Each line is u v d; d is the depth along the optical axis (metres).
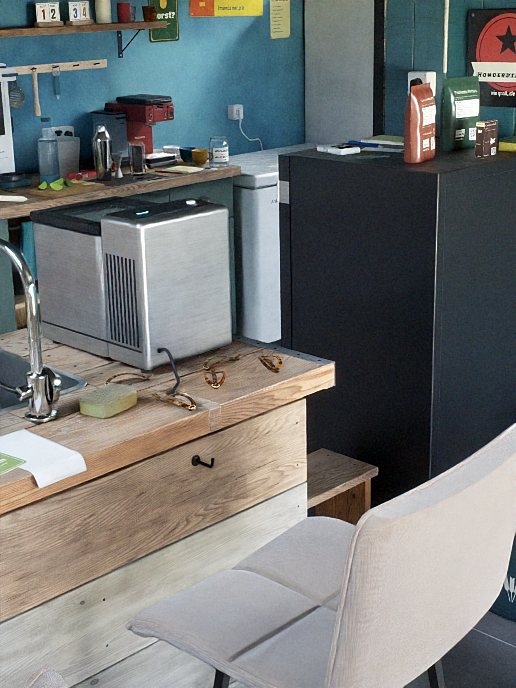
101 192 4.636
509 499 1.796
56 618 2.045
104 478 2.061
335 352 3.159
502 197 3.007
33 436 2.019
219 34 5.719
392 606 1.604
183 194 5.001
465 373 3.051
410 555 1.586
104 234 2.297
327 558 2.048
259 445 2.345
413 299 2.924
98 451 1.970
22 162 5.048
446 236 2.861
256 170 5.350
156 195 4.892
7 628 1.970
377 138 3.326
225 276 2.408
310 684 1.695
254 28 5.880
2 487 1.839
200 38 5.635
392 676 1.675
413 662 1.706
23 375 2.436
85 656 2.115
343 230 3.035
